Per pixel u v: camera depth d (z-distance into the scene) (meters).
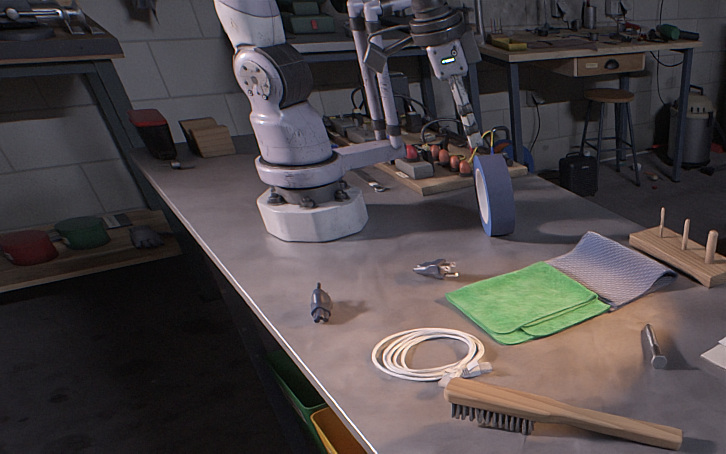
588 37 3.179
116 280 2.482
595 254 0.891
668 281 0.863
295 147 0.833
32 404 1.866
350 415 0.600
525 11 3.225
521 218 1.017
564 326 0.745
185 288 2.464
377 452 0.562
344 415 0.601
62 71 1.814
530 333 0.729
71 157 2.347
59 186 2.368
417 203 1.041
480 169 0.881
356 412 0.604
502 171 0.876
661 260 0.913
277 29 0.779
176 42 2.376
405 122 1.376
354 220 0.919
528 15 3.247
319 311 0.720
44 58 1.748
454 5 2.977
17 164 2.260
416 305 0.774
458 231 0.960
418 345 0.703
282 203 0.881
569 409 0.580
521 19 3.233
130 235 2.362
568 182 3.402
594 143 3.978
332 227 0.896
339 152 0.947
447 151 1.224
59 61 1.772
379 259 0.868
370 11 0.868
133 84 2.357
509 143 3.364
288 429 1.641
